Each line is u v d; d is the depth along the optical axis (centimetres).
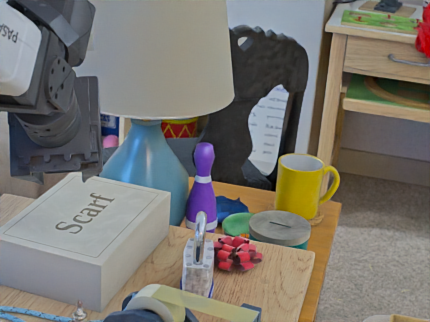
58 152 74.3
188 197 118.0
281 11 247.9
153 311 72.8
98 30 101.1
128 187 96.1
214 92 106.2
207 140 169.5
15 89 54.2
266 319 82.0
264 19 250.3
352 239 258.5
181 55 101.3
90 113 77.6
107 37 100.6
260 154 268.3
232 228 125.6
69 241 82.5
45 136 69.5
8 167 111.7
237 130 171.6
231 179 179.0
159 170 114.6
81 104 75.3
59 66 59.1
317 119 282.7
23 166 74.6
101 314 80.6
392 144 303.5
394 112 238.5
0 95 57.3
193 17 100.9
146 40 99.6
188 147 199.4
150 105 101.9
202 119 317.6
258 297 85.9
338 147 300.9
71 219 87.2
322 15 244.9
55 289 81.6
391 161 304.5
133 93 101.4
